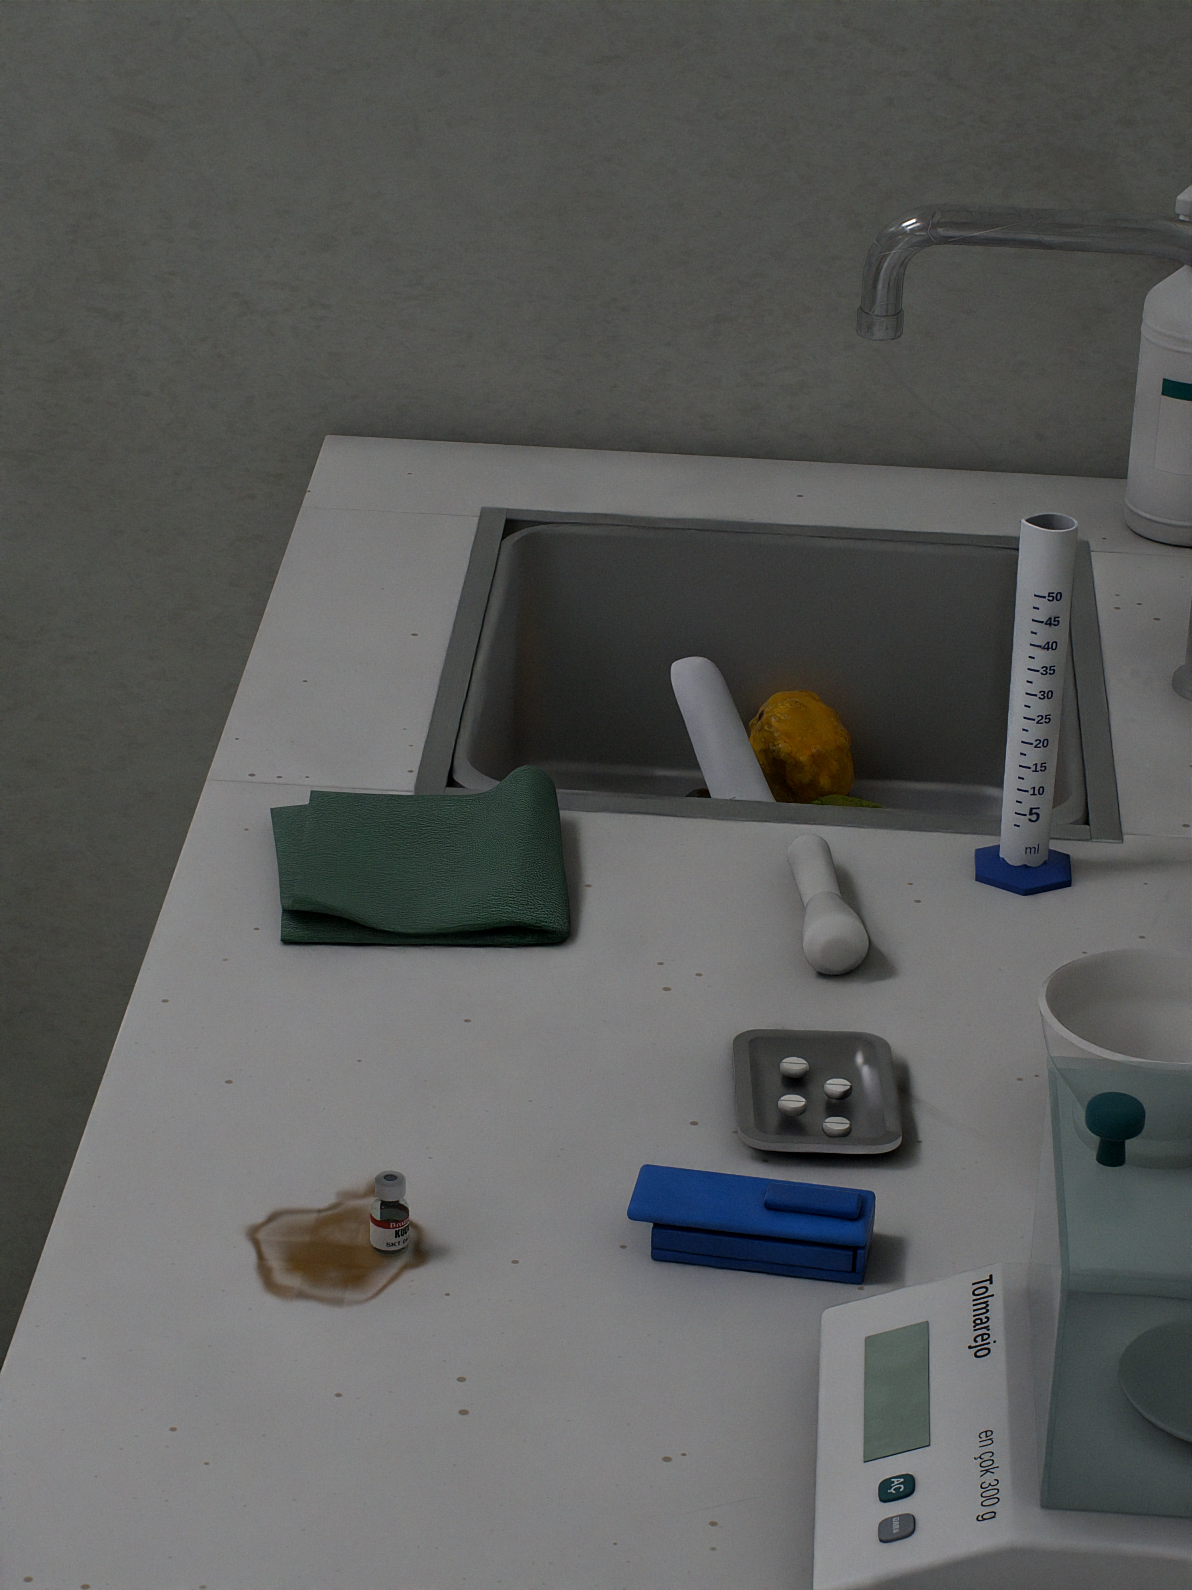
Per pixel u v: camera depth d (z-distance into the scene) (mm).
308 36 2486
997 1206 1781
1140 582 2414
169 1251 1726
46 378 2592
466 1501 1574
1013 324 2536
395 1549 1545
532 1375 1652
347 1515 1563
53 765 2710
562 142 2504
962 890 2049
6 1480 1576
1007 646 2468
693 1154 1811
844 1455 1565
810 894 1997
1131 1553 1479
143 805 2718
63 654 2674
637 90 2487
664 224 2522
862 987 1955
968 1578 1488
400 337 2565
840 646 2477
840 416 2569
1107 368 2544
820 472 2555
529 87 2490
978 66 2467
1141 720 2239
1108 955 1858
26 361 2588
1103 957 1857
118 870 2740
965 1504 1510
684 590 2468
